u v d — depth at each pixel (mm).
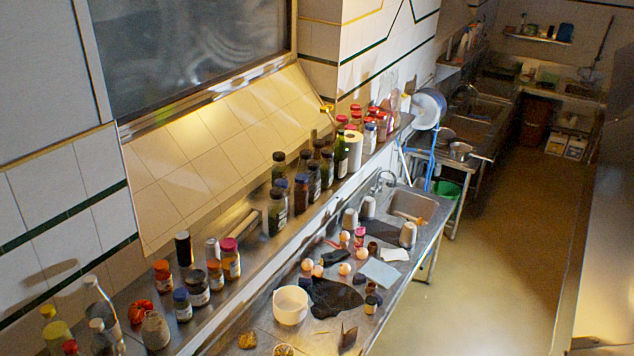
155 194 1946
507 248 4719
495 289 4224
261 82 2627
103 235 1601
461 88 6122
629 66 2336
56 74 1287
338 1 2593
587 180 1723
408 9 3494
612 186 1395
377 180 3730
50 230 1414
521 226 5042
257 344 2544
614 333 900
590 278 1084
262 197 2377
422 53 4146
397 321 3860
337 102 2914
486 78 6280
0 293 1337
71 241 1494
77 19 1287
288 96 2741
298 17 2760
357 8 2766
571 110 6147
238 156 2321
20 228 1328
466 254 4612
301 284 2902
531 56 6647
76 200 1461
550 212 5290
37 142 1300
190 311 1682
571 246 1497
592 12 6041
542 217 5201
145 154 1980
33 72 1231
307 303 2808
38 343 1506
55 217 1415
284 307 2733
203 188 2115
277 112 2628
